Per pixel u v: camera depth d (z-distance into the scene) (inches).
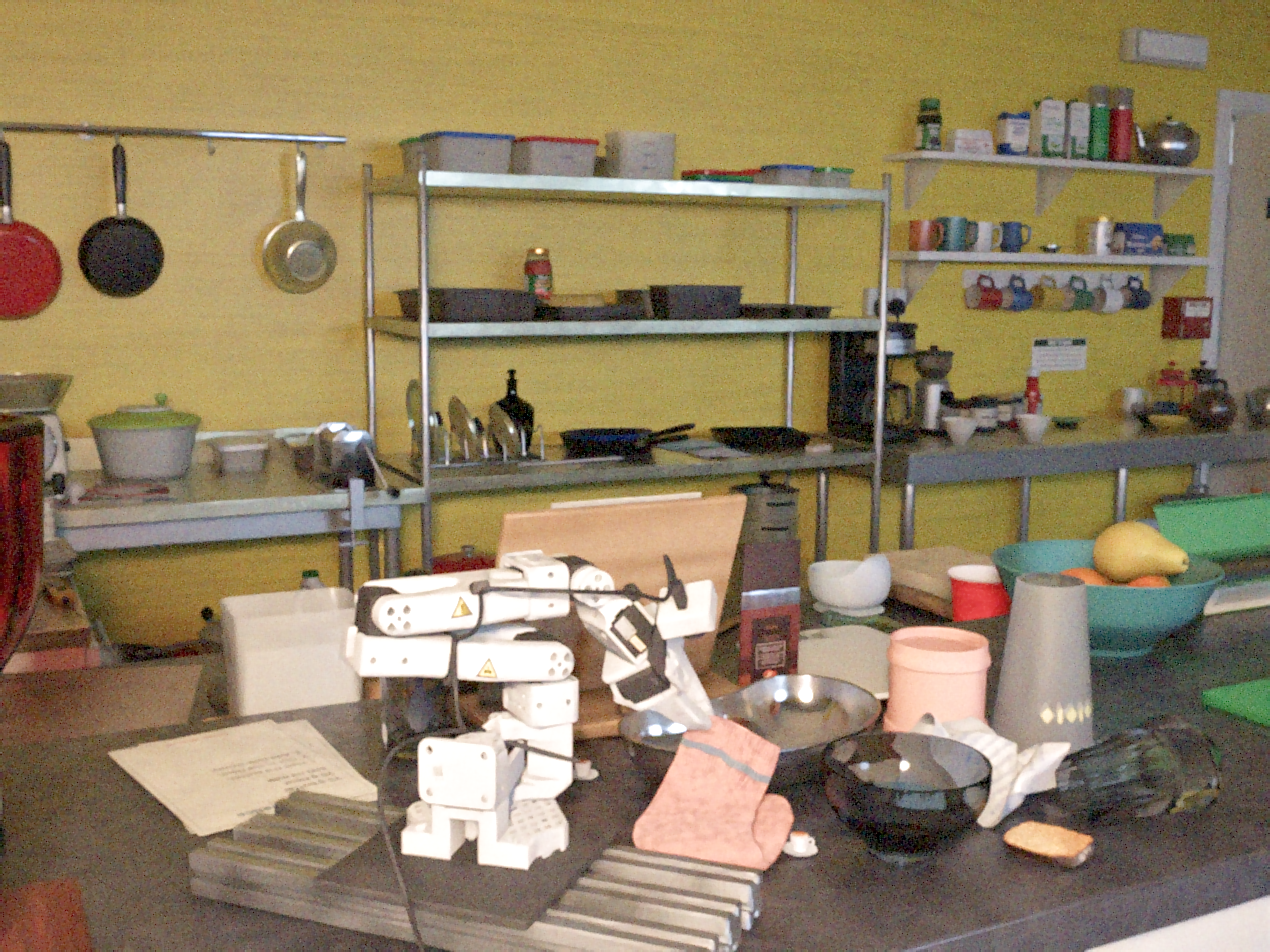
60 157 128.42
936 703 46.27
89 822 40.04
